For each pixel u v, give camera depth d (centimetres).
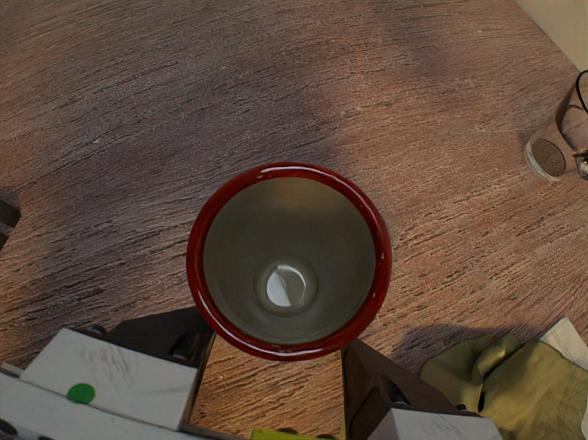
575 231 26.0
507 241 25.1
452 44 33.7
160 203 24.2
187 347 10.2
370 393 10.9
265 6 33.7
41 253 22.0
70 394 6.4
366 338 21.7
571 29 33.5
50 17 31.7
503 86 31.9
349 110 28.8
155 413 6.9
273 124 27.6
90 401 6.5
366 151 27.3
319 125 27.9
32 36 30.4
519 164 28.2
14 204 23.2
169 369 8.1
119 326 9.5
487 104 30.7
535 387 18.5
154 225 23.6
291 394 20.0
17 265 21.5
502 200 26.6
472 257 24.4
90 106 27.2
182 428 8.1
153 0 33.2
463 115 29.8
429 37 33.8
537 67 34.0
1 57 29.1
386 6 35.3
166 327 10.6
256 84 29.2
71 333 8.0
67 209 23.5
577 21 32.3
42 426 5.4
